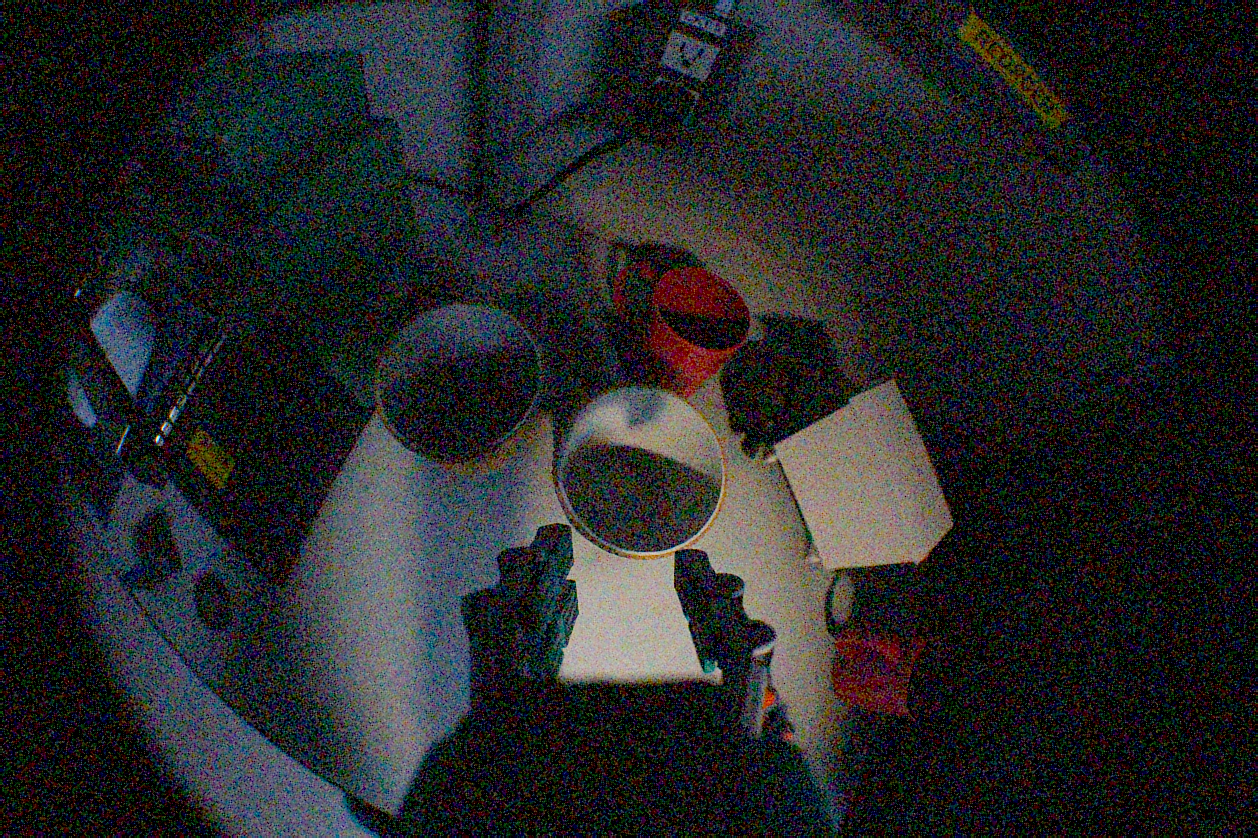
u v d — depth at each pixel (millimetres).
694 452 260
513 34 190
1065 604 205
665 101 197
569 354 359
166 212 113
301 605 236
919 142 188
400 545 275
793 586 337
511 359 268
